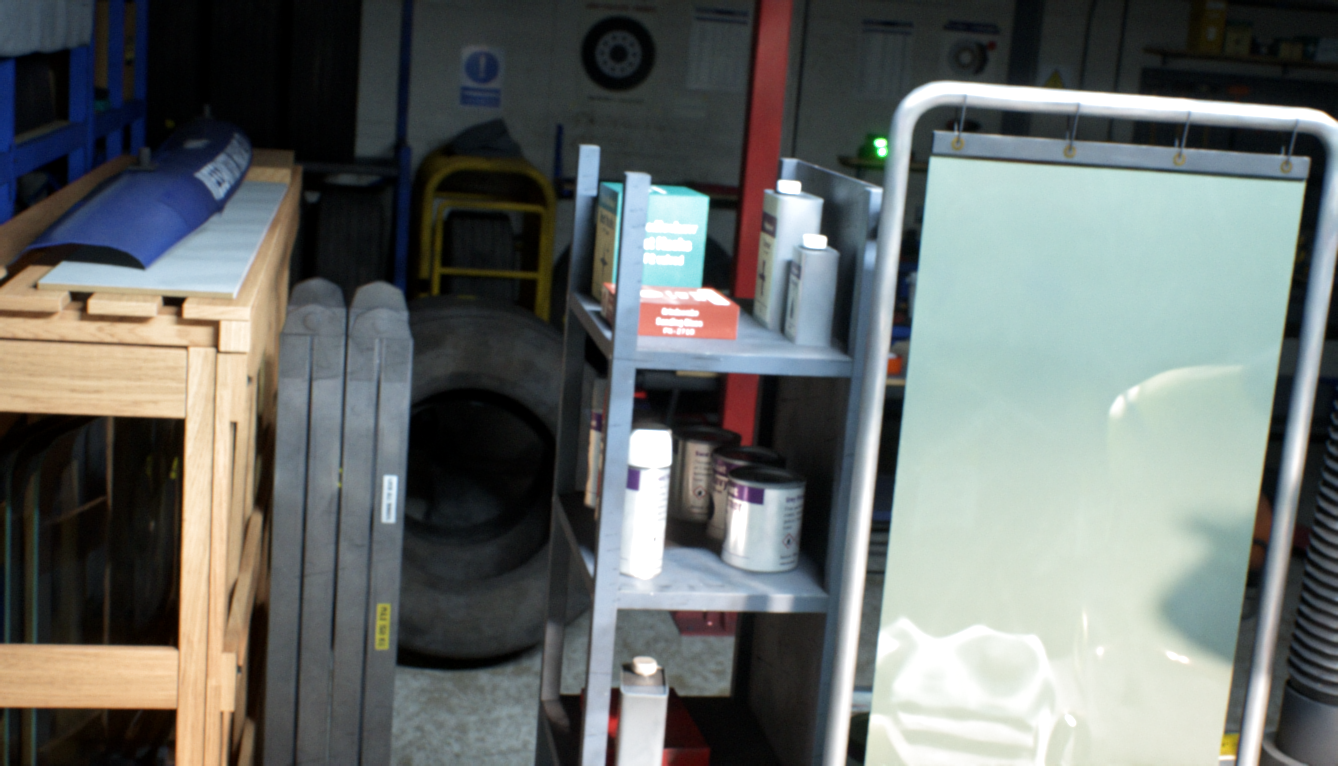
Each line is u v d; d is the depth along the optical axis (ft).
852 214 7.743
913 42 29.284
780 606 7.556
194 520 9.221
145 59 20.883
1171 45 30.060
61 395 8.978
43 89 15.791
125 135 25.340
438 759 14.882
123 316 8.983
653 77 28.697
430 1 27.886
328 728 15.343
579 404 8.811
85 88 16.359
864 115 29.418
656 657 17.736
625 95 28.679
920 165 28.924
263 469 13.155
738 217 18.126
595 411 8.604
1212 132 30.407
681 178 29.127
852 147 29.496
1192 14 29.671
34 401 8.962
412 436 25.813
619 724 7.698
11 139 12.903
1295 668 8.747
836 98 29.280
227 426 9.136
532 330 17.144
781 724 8.554
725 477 8.198
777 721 8.633
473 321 17.039
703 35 28.688
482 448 21.125
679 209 8.152
